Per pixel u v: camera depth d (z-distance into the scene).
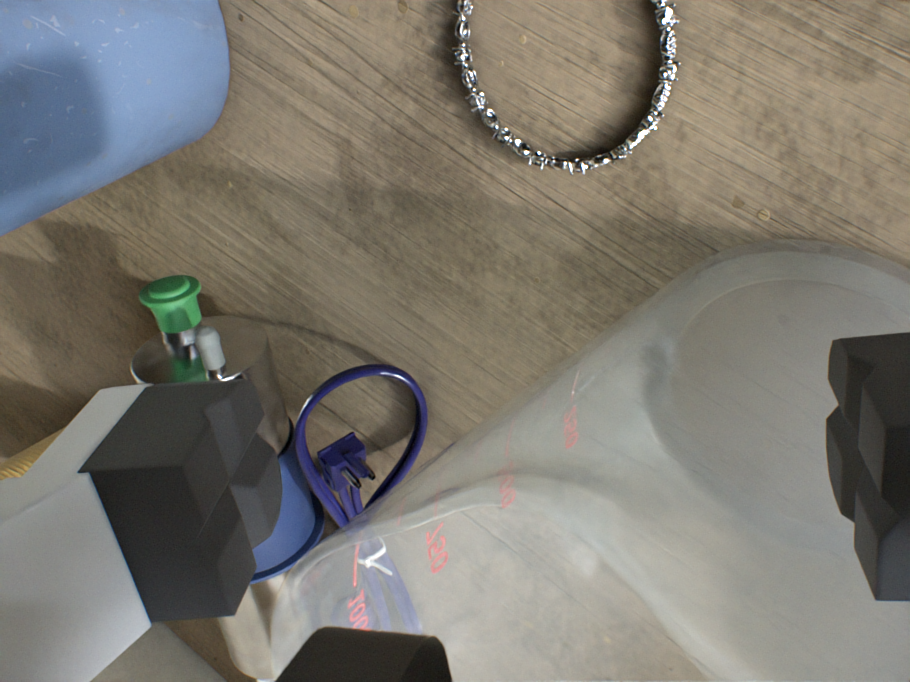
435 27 0.270
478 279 0.304
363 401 0.368
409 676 0.051
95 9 0.275
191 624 0.557
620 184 0.257
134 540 0.084
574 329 0.290
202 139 0.353
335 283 0.346
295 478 0.377
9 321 0.514
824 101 0.218
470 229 0.296
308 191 0.332
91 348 0.476
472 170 0.285
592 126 0.255
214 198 0.365
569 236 0.275
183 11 0.301
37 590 0.078
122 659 0.574
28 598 0.078
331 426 0.388
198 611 0.088
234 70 0.326
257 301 0.379
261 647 0.405
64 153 0.278
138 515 0.082
